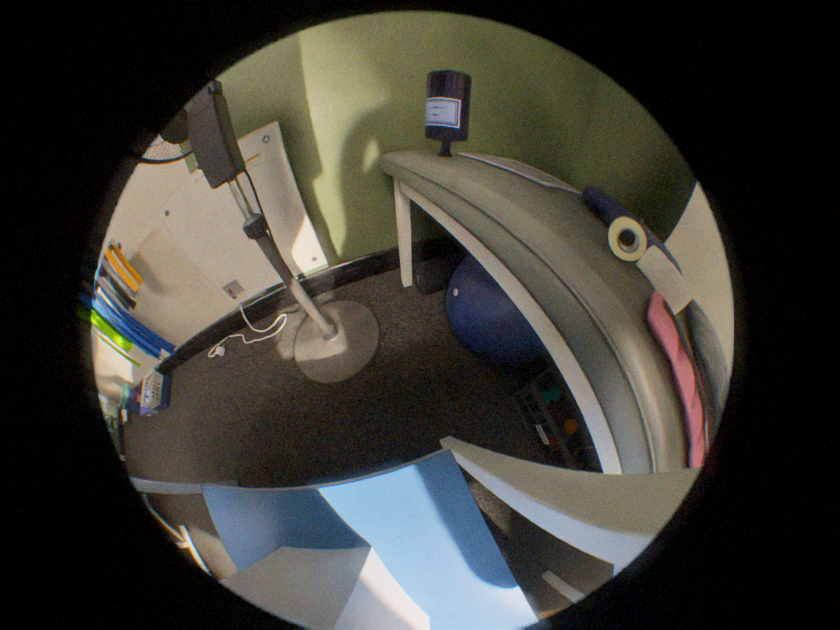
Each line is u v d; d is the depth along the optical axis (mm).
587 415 140
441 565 174
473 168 252
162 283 287
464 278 494
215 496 180
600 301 95
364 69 141
